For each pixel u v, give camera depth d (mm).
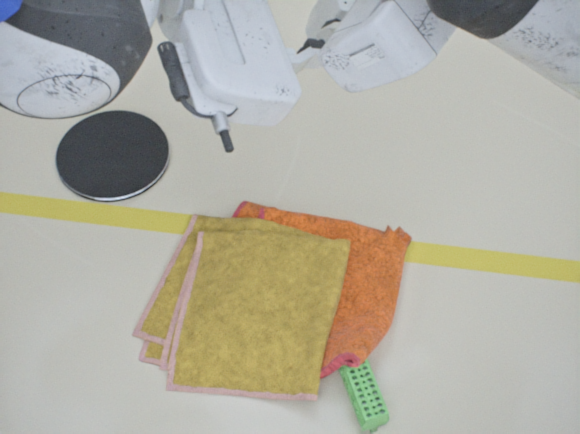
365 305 757
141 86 909
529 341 758
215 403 732
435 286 786
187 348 746
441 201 833
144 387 739
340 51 660
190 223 816
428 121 882
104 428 721
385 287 765
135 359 752
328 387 738
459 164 855
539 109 889
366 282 769
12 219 826
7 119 888
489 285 786
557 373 743
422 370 745
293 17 957
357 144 868
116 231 819
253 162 858
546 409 727
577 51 513
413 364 748
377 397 704
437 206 830
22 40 466
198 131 878
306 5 967
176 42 669
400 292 783
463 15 495
